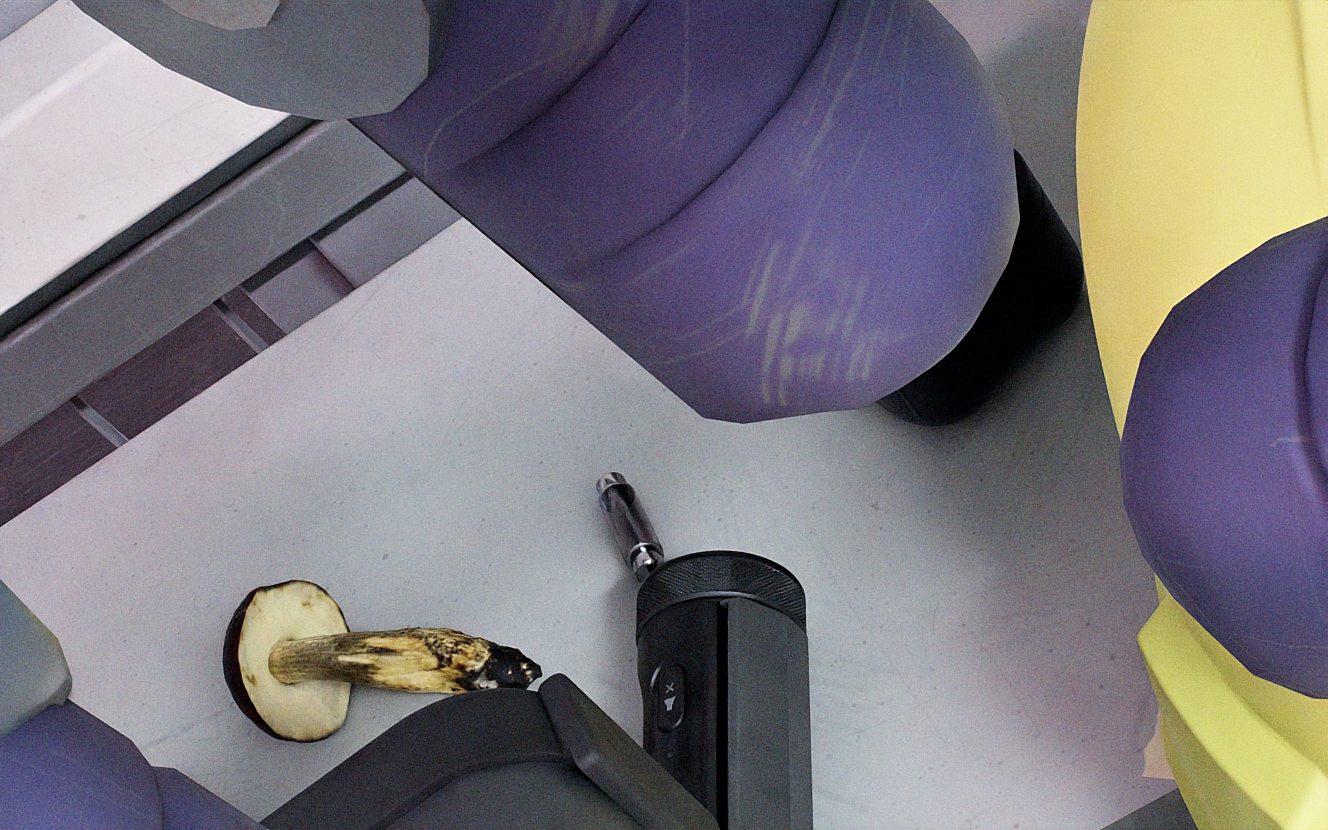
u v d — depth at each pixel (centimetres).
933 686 43.3
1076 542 43.5
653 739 42.0
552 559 50.4
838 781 43.1
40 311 58.2
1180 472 9.3
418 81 8.5
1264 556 9.0
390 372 57.1
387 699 50.5
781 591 43.6
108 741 7.3
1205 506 9.2
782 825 40.4
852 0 9.0
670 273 9.0
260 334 213.2
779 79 8.7
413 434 55.2
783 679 42.3
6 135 50.9
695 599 43.2
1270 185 26.5
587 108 8.6
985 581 44.1
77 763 7.0
